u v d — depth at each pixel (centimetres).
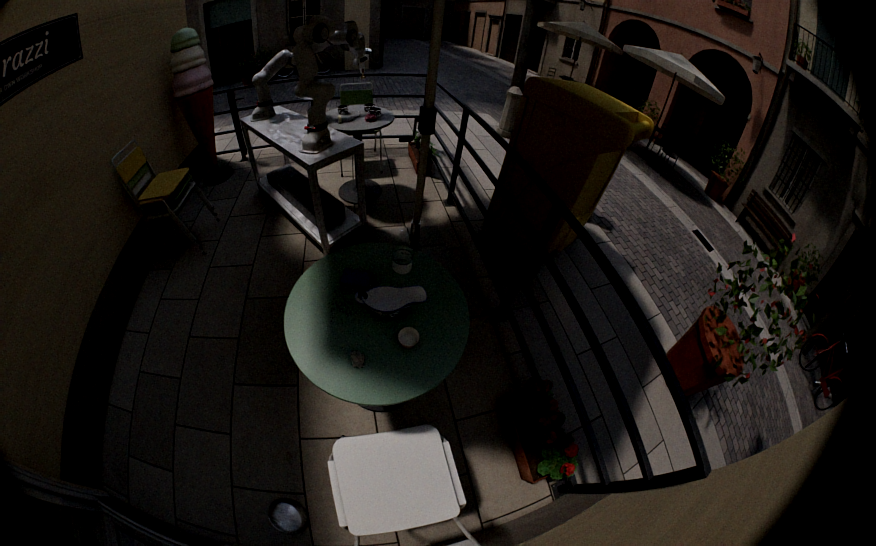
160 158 182.6
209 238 196.4
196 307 148.9
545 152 144.7
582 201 159.6
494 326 160.7
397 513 55.5
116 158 122.7
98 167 103.9
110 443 60.1
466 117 191.5
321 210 161.8
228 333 140.4
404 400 63.4
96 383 75.4
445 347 75.6
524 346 134.8
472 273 191.5
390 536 70.7
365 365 70.0
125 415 79.4
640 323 62.6
